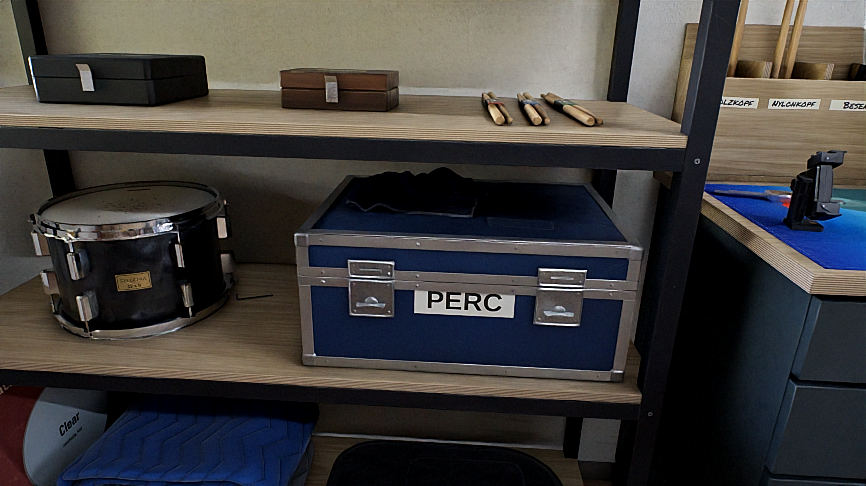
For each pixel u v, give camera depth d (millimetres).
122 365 948
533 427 1521
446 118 870
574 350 919
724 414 923
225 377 939
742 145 1098
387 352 942
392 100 966
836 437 757
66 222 989
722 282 949
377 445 1434
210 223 1106
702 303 1023
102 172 1344
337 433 1567
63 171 1313
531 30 1179
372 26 1195
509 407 924
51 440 1237
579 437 1475
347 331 932
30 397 1170
